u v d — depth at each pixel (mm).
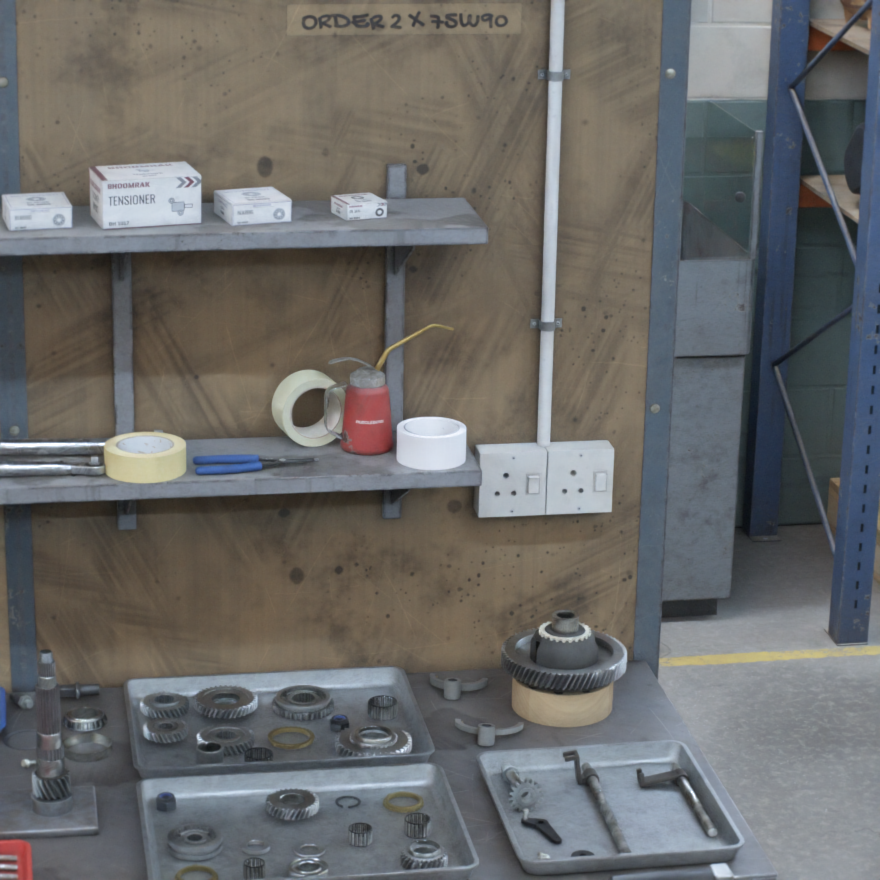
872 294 5740
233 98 3516
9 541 3667
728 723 5581
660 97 3624
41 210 3364
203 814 3365
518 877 3219
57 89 3467
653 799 3438
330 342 3658
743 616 6192
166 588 3736
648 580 3871
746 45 6374
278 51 3506
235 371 3646
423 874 3176
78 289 3565
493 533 3802
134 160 3519
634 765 3541
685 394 5940
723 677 5828
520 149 3614
